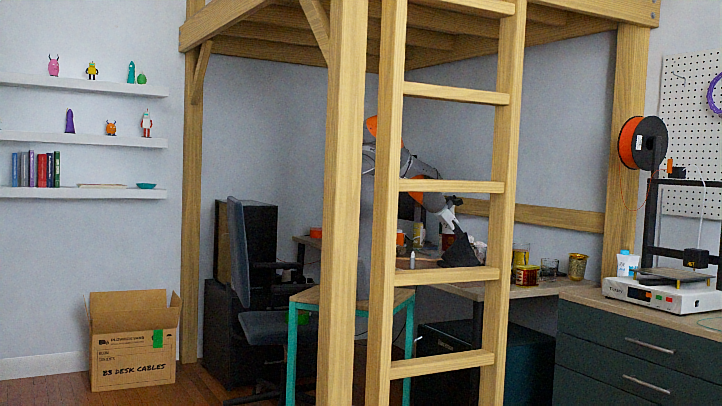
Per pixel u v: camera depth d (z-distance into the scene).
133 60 3.464
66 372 3.417
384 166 1.859
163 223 3.615
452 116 3.677
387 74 1.845
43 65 3.254
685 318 1.902
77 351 3.446
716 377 1.746
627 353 2.000
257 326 2.798
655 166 2.223
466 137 3.562
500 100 2.031
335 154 1.898
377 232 1.894
